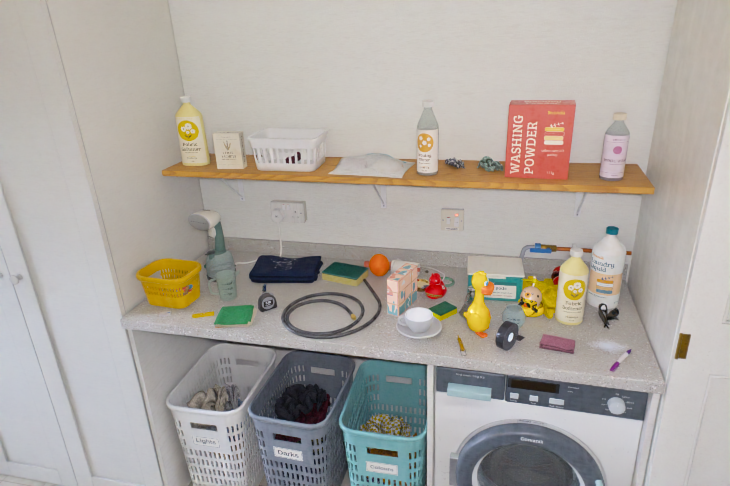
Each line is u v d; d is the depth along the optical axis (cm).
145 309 192.8
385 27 187.1
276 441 201.3
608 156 164.5
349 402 205.0
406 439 184.6
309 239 227.7
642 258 178.6
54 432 223.7
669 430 150.0
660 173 164.5
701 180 129.6
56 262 188.0
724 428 146.6
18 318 202.6
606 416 159.7
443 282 202.3
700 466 152.8
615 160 163.9
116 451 219.9
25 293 196.5
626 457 163.4
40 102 164.1
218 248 209.9
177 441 223.6
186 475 232.1
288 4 192.5
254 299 196.1
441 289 189.7
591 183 165.9
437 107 193.1
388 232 217.1
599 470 164.4
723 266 129.7
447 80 188.7
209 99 214.4
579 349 160.3
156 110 199.9
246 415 210.2
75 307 194.2
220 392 219.3
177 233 217.1
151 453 213.7
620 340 163.8
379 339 169.0
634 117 178.5
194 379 227.5
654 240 165.9
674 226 147.4
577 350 159.8
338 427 212.8
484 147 194.4
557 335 167.3
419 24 184.0
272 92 206.6
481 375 164.6
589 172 176.5
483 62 183.5
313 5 190.4
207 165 205.1
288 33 196.4
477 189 201.0
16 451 236.4
